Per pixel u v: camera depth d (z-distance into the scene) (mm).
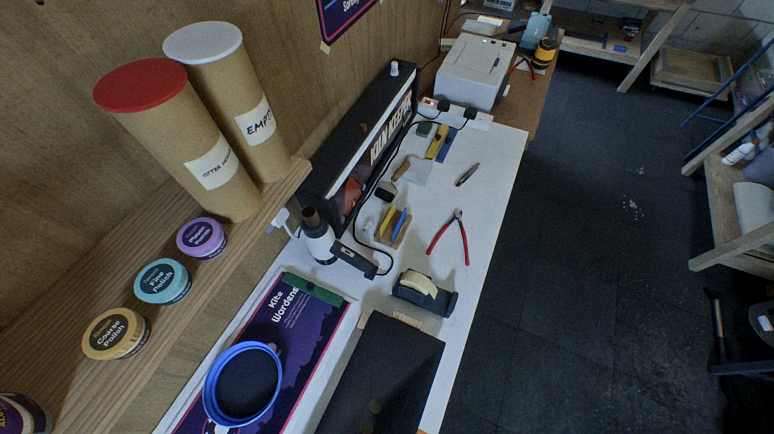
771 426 1404
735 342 1598
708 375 1516
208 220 405
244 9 506
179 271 367
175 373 668
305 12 640
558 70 2907
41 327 363
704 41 2733
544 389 1486
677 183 2168
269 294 822
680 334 1621
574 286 1764
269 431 659
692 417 1423
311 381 709
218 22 342
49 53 317
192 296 382
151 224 439
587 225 1984
